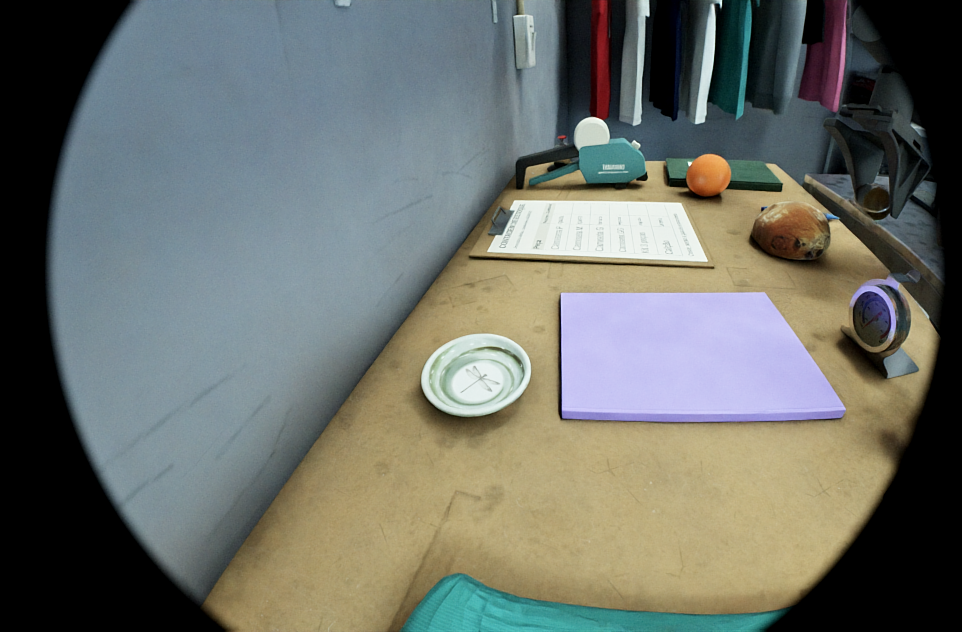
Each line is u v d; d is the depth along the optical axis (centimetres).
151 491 18.5
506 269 53.3
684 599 19.2
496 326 42.6
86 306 15.7
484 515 25.0
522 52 89.3
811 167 178.1
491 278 51.6
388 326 43.4
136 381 18.2
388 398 34.9
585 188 79.2
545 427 30.8
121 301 17.5
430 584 21.4
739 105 134.3
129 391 17.8
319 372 32.9
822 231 46.4
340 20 32.1
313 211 31.2
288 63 27.2
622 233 58.2
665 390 31.5
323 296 33.0
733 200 67.5
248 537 24.1
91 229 15.8
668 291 45.4
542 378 35.4
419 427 31.9
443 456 29.3
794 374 31.1
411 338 42.1
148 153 18.4
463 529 24.3
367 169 38.0
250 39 23.7
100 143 15.8
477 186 69.8
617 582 20.6
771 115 172.9
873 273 43.9
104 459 15.9
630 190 75.9
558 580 21.1
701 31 126.5
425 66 48.0
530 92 108.6
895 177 36.5
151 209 18.8
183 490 20.6
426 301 48.2
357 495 26.9
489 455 29.1
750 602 18.2
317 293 32.2
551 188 81.0
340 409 34.2
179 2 18.5
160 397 19.6
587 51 182.5
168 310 20.1
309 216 30.8
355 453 30.0
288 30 26.8
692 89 136.7
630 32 134.4
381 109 39.5
